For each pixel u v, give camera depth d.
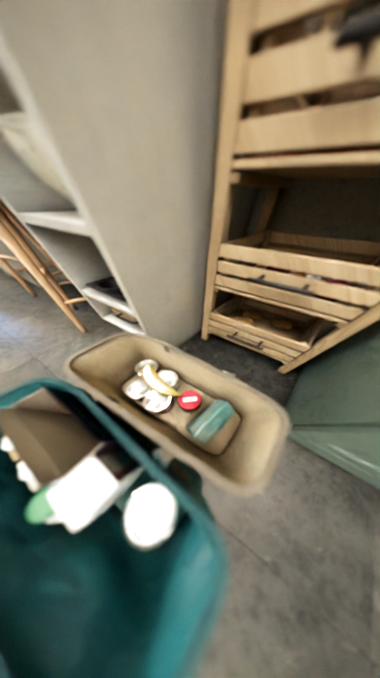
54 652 0.142
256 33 0.159
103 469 0.179
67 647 0.149
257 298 0.401
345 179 0.360
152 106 0.188
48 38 0.123
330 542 0.314
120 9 0.137
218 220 0.312
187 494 0.197
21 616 0.149
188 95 0.206
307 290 0.289
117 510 0.334
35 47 0.121
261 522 0.332
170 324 0.534
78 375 0.352
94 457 0.190
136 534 0.253
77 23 0.128
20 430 0.235
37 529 0.219
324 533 0.323
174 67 0.181
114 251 0.256
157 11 0.151
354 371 0.332
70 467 0.229
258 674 0.227
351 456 0.309
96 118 0.163
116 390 0.469
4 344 0.699
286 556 0.301
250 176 0.268
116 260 0.267
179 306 0.506
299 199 0.422
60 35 0.126
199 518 0.182
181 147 0.236
